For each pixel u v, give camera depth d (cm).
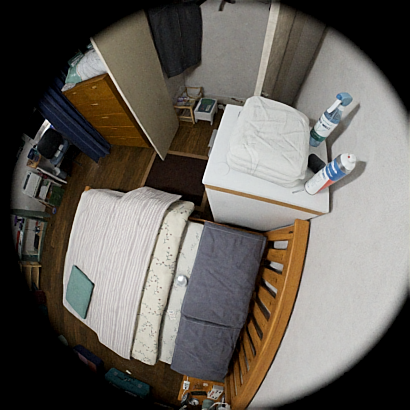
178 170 187.3
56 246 161.3
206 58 142.5
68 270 98.8
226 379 78.9
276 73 89.4
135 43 66.7
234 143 42.6
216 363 74.4
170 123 177.2
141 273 95.2
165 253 102.6
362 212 35.2
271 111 44.6
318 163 48.0
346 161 29.6
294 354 40.3
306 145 41.8
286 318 55.4
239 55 131.2
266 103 45.9
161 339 91.6
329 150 59.8
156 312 90.3
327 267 46.4
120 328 82.6
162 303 93.8
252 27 91.8
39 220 151.7
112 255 97.7
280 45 56.5
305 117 45.7
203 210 174.2
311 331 39.2
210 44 121.7
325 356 26.1
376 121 28.6
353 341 20.5
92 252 104.5
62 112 95.6
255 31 95.9
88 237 108.9
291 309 56.6
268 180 50.1
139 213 105.1
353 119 40.8
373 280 24.1
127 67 74.7
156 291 95.4
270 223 94.2
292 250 63.6
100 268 102.1
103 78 77.7
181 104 203.8
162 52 99.8
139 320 90.1
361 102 34.5
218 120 207.7
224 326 88.2
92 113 122.9
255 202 60.6
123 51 62.3
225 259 95.8
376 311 18.9
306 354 34.3
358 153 39.2
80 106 109.1
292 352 42.2
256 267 96.0
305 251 63.5
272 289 91.7
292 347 44.1
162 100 140.4
